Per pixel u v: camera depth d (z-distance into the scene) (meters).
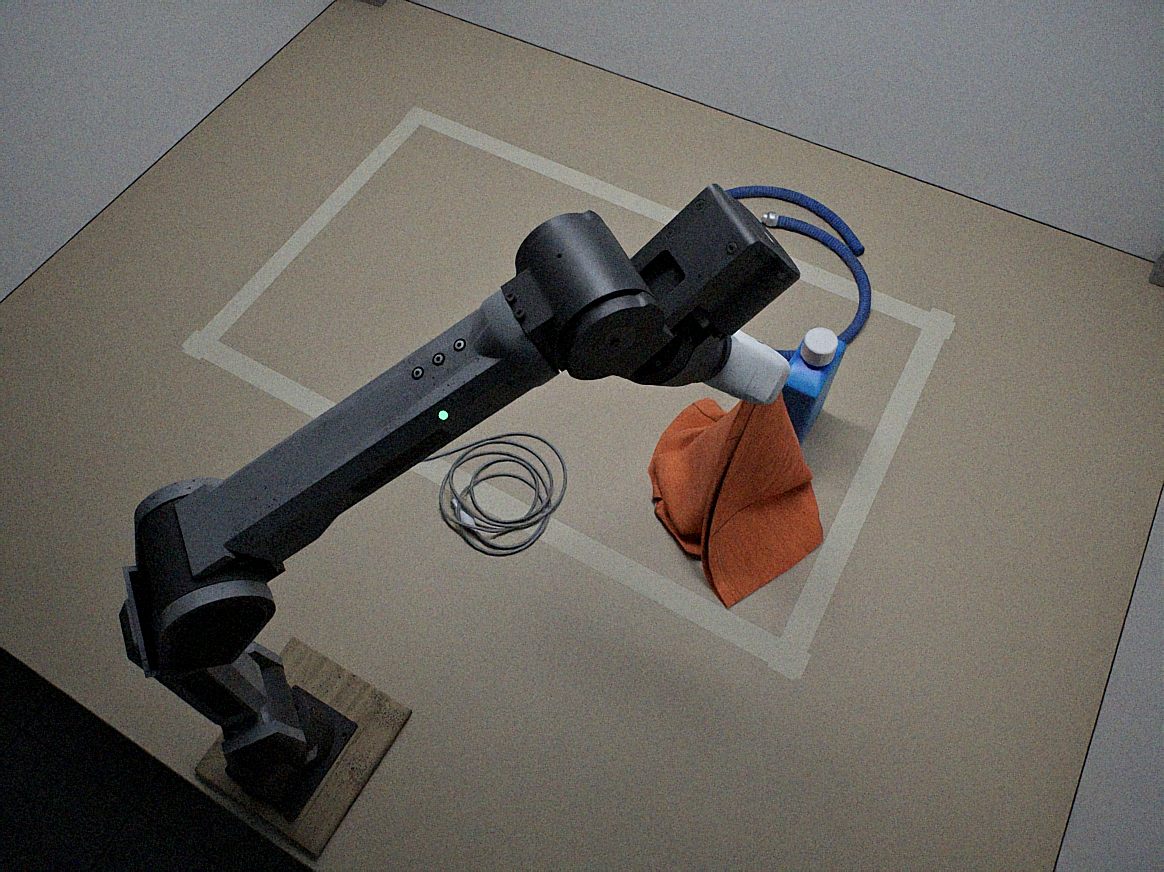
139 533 0.504
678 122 1.259
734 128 1.249
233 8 1.260
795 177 1.197
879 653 0.871
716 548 0.891
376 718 0.846
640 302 0.424
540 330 0.432
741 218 0.450
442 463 0.995
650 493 0.968
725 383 0.573
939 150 1.135
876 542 0.930
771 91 1.197
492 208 1.189
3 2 0.983
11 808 1.611
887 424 1.000
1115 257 1.109
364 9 1.416
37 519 0.978
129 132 1.197
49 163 1.114
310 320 1.104
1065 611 0.886
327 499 0.460
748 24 1.134
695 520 0.903
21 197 1.100
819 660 0.870
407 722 0.854
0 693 1.718
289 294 1.126
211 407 1.044
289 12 1.356
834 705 0.848
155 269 1.156
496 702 0.861
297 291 1.128
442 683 0.872
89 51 1.097
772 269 0.465
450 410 0.445
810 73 1.143
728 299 0.474
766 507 0.934
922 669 0.862
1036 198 1.117
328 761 0.823
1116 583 0.898
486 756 0.836
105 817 1.598
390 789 0.824
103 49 1.112
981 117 1.069
